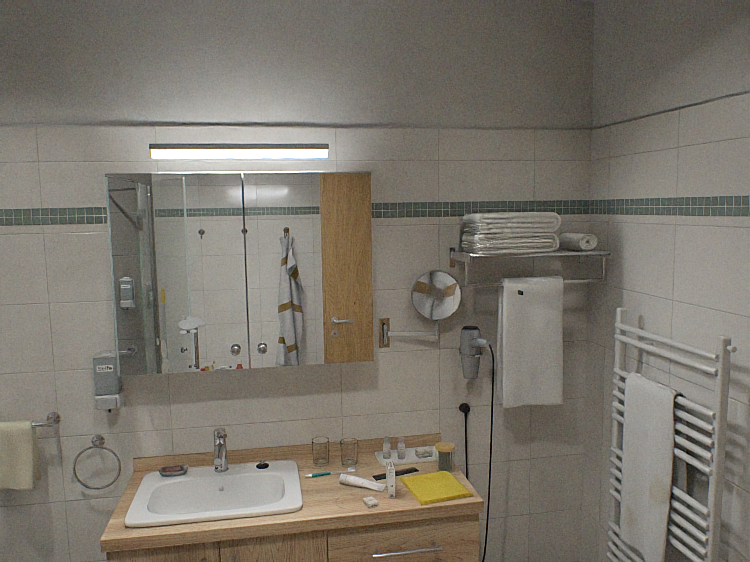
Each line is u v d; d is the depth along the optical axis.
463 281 2.433
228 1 2.170
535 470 2.581
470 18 2.333
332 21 2.242
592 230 2.482
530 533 2.609
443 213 2.387
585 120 2.461
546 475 2.593
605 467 2.443
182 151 2.024
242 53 2.198
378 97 2.302
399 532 1.983
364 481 2.115
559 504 2.620
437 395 2.465
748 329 1.686
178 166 2.192
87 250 2.167
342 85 2.273
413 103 2.328
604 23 2.349
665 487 1.889
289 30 2.218
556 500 2.615
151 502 2.035
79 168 2.133
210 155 2.042
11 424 2.106
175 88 2.169
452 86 2.348
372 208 2.334
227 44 2.185
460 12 2.323
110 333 2.212
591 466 2.551
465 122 2.373
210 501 2.174
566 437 2.591
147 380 2.253
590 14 2.417
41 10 2.064
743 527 1.724
